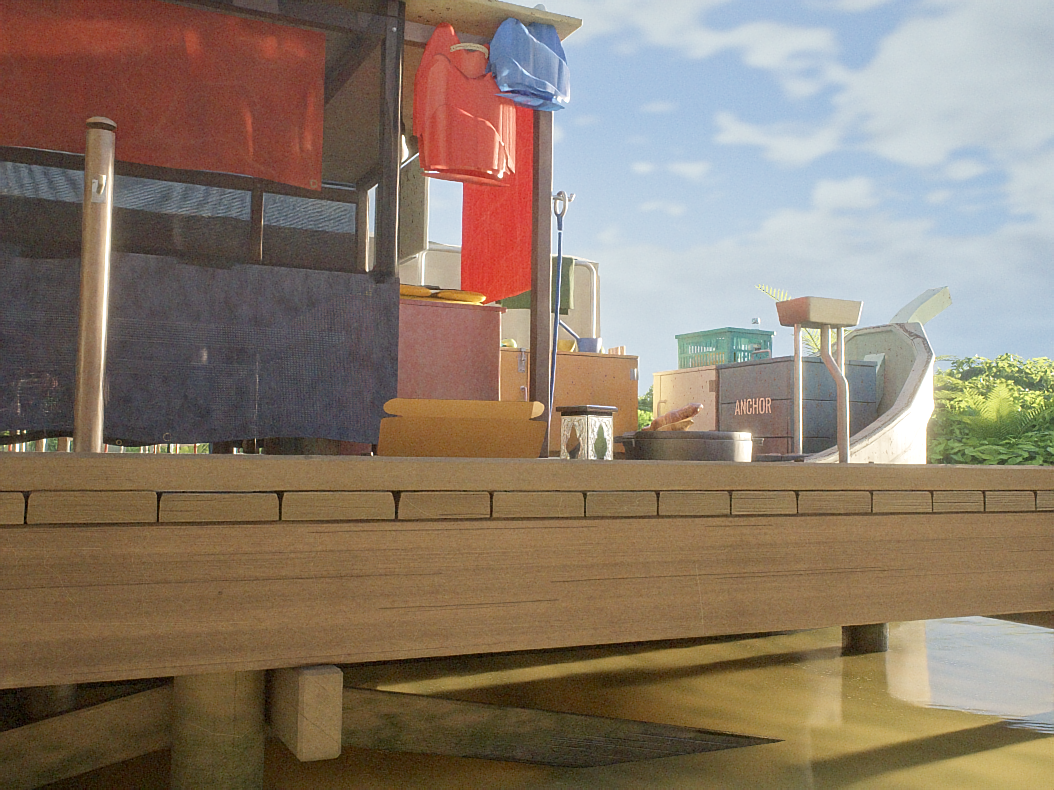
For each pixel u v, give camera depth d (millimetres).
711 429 4338
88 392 2242
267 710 1563
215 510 1375
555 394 4494
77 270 2392
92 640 1303
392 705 1697
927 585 1922
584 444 1823
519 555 1565
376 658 1462
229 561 1381
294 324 2602
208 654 1363
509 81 2815
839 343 3457
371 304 2695
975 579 1977
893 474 1896
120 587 1321
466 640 1521
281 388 2576
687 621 1689
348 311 2667
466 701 1769
